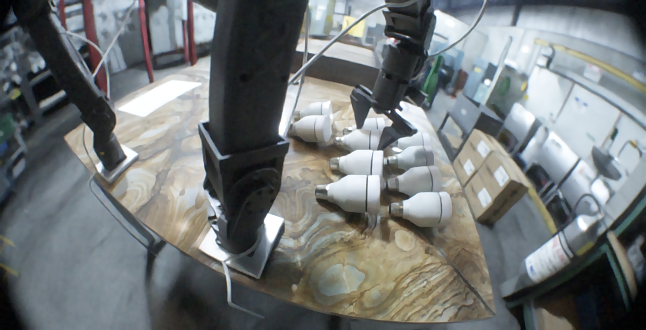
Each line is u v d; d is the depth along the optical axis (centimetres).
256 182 15.1
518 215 133.1
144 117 40.9
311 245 24.5
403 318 17.3
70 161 84.9
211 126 13.4
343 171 34.9
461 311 17.2
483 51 414.0
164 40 268.7
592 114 90.2
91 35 58.2
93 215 66.7
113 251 59.1
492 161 120.8
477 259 24.1
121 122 37.2
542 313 37.6
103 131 19.9
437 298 19.3
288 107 55.5
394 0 18.3
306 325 63.9
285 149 15.8
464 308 17.5
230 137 11.6
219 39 9.4
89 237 55.7
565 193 114.8
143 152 30.9
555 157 141.8
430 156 36.0
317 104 45.6
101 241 58.8
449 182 40.1
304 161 37.8
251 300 68.4
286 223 26.5
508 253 97.5
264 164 15.7
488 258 95.4
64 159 82.5
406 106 76.4
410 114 69.6
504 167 104.5
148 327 41.3
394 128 30.9
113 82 246.4
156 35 249.4
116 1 197.5
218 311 60.2
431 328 62.9
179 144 35.2
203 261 19.3
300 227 26.4
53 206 49.8
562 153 129.0
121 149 26.1
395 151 46.3
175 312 52.6
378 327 42.5
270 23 8.7
